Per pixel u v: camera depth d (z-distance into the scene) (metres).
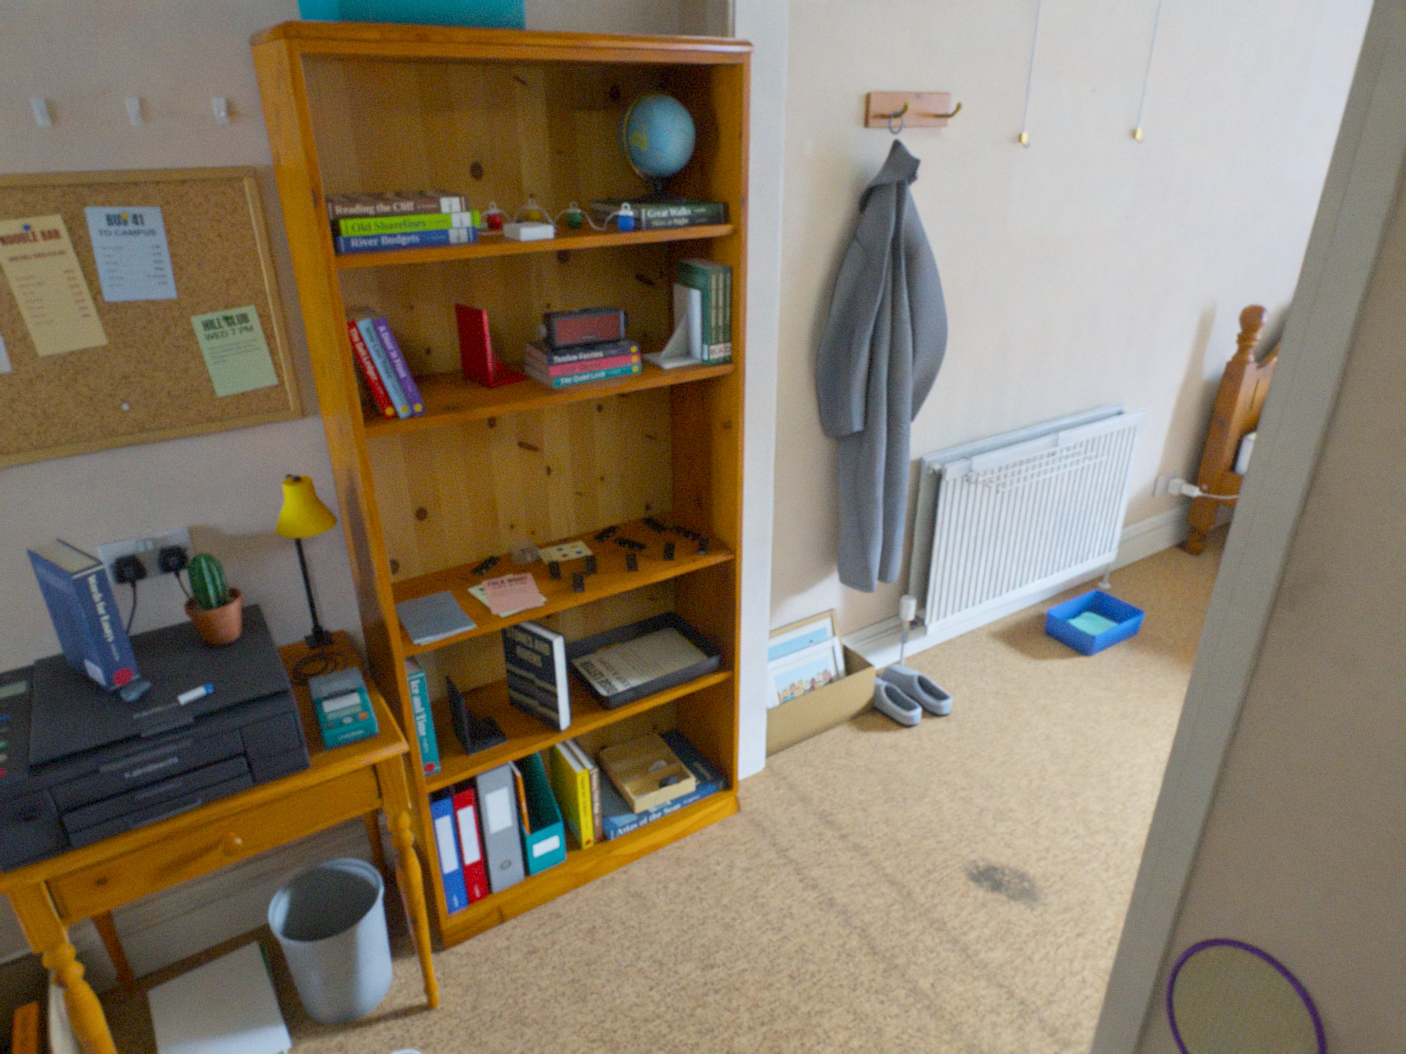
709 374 1.865
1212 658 1.183
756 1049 1.804
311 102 1.546
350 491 1.661
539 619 2.188
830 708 2.685
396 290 1.733
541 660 1.951
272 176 1.579
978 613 3.027
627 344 1.812
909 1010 1.881
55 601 1.429
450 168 1.708
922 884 2.184
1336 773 1.095
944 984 1.936
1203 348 3.464
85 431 1.550
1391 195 0.901
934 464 2.735
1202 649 1.192
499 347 1.887
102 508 1.618
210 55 1.471
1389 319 0.941
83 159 1.430
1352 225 0.934
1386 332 0.946
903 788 2.489
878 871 2.221
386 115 1.616
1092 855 2.267
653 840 2.263
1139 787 2.492
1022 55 2.430
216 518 1.729
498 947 2.022
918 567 2.904
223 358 1.625
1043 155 2.610
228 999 1.841
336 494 1.809
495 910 2.057
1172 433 3.563
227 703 1.419
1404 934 1.072
